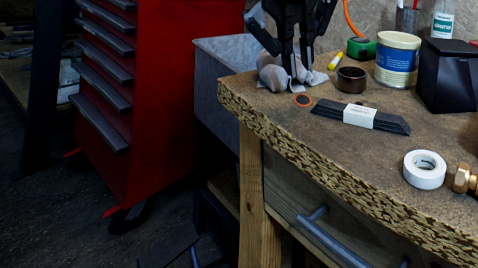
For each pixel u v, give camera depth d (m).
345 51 0.667
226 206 0.893
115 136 0.932
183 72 1.007
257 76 0.420
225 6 1.166
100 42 1.050
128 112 0.881
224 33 1.173
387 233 0.273
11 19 2.674
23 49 1.659
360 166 0.268
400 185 0.250
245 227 0.402
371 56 0.638
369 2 1.007
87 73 1.062
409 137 0.341
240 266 0.411
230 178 1.018
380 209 0.239
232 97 0.355
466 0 0.848
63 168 1.193
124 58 0.923
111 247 0.913
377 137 0.328
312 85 0.431
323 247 0.319
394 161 0.287
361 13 1.023
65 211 1.024
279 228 0.418
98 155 1.036
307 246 0.338
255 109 0.327
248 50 1.155
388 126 0.345
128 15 0.903
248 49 1.155
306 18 0.315
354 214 0.293
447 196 0.243
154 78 0.916
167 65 0.951
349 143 0.304
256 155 0.379
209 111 0.857
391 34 0.544
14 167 1.201
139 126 0.895
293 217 0.345
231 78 0.388
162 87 0.942
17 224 0.991
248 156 0.390
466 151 0.325
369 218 0.284
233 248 0.933
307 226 0.275
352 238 0.296
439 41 0.472
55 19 1.150
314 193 0.323
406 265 0.253
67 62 1.381
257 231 0.386
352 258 0.248
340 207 0.303
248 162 0.391
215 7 1.118
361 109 0.359
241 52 1.120
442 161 0.277
